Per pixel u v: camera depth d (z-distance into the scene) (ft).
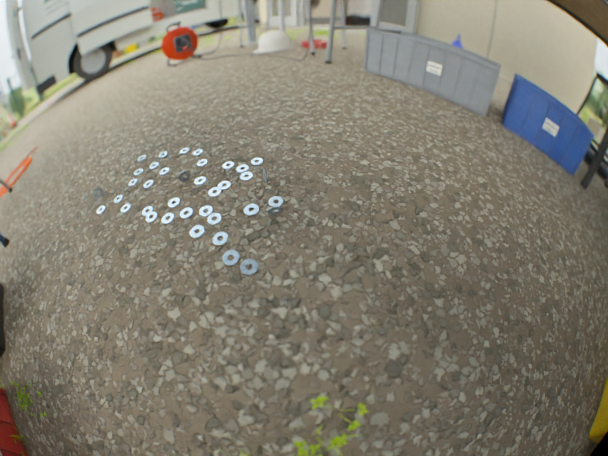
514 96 1.754
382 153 1.640
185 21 9.350
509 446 0.327
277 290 1.002
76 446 0.368
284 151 1.691
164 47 4.524
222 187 1.459
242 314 0.933
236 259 1.109
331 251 1.121
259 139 1.826
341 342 0.836
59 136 2.900
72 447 0.351
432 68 2.374
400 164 1.549
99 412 0.557
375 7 6.495
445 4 4.712
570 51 2.025
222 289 1.012
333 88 2.589
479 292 0.892
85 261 1.110
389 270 1.031
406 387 0.681
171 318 0.914
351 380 0.731
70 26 4.956
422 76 2.557
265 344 0.846
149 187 1.525
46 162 2.231
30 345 0.666
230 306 0.957
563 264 0.860
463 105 2.350
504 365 0.625
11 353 0.561
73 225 1.321
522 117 1.818
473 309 0.843
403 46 2.461
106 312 0.907
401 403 0.641
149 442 0.522
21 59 3.372
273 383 0.741
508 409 0.471
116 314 0.906
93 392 0.617
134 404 0.629
